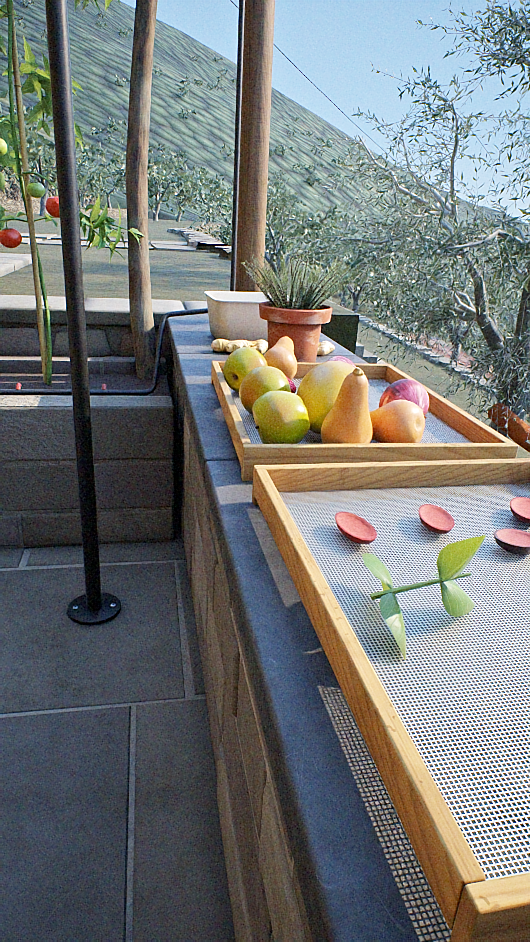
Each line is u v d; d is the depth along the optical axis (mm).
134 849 878
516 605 495
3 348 1997
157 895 818
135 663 1243
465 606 464
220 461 800
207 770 1008
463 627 491
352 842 314
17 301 2088
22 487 1573
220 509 669
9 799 940
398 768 312
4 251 5067
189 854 873
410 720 394
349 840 315
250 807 653
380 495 708
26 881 827
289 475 674
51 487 1587
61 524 1627
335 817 327
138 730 1079
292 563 515
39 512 1610
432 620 470
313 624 458
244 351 1022
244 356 1016
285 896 466
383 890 292
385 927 276
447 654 433
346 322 2530
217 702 935
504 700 393
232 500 690
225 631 790
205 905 810
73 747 1037
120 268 4088
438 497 726
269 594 519
